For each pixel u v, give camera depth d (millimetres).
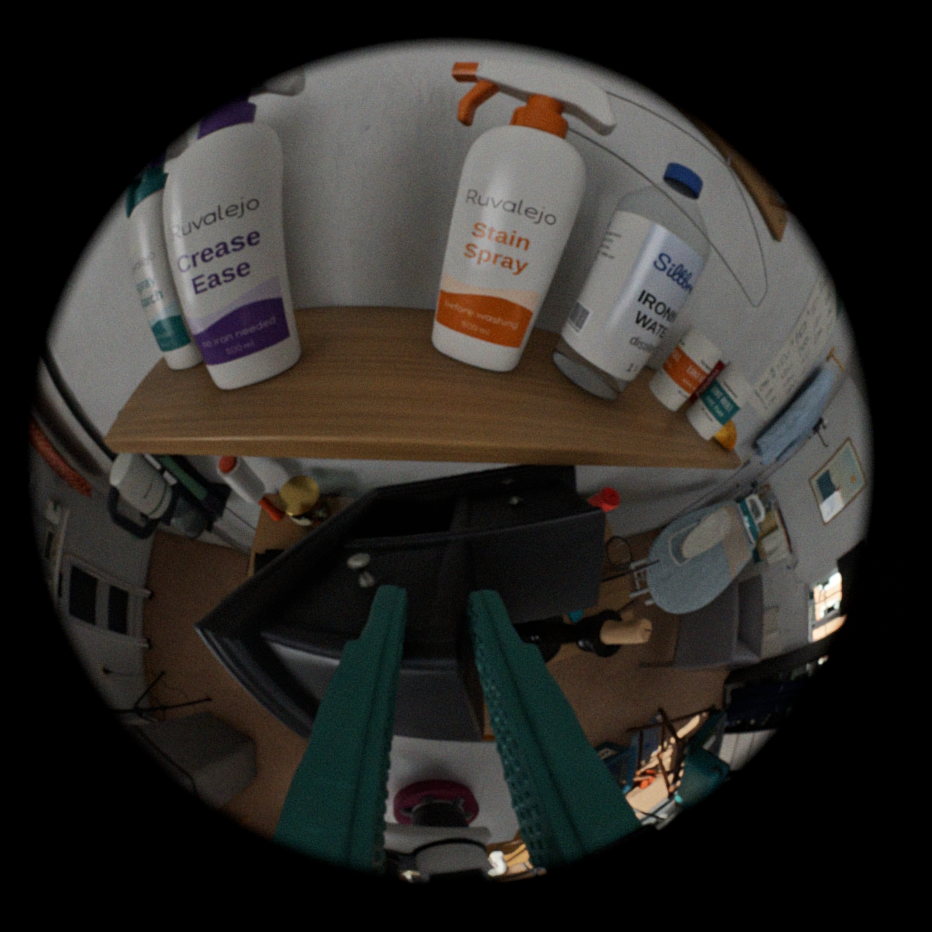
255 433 109
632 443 162
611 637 222
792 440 384
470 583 127
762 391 306
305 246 150
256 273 79
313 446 120
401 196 129
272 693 65
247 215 51
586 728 732
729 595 640
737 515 701
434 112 57
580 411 169
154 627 525
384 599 75
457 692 64
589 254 173
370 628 59
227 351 100
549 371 193
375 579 125
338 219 136
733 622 516
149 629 492
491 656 53
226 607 70
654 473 643
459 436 132
